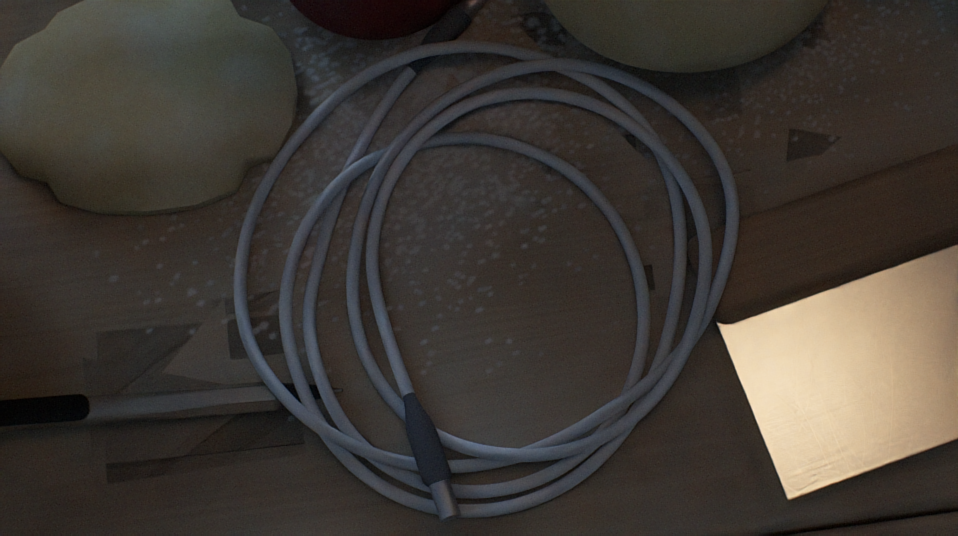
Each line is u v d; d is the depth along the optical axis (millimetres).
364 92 712
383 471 668
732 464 669
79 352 686
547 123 707
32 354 687
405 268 692
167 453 675
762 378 670
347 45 717
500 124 707
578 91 710
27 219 701
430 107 699
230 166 694
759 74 710
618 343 682
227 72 703
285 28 720
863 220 678
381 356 683
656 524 664
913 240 676
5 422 667
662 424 674
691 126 697
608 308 686
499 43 707
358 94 711
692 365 680
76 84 703
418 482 665
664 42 675
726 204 681
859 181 683
